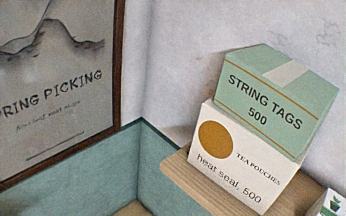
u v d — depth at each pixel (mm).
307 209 372
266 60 321
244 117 328
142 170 947
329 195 313
